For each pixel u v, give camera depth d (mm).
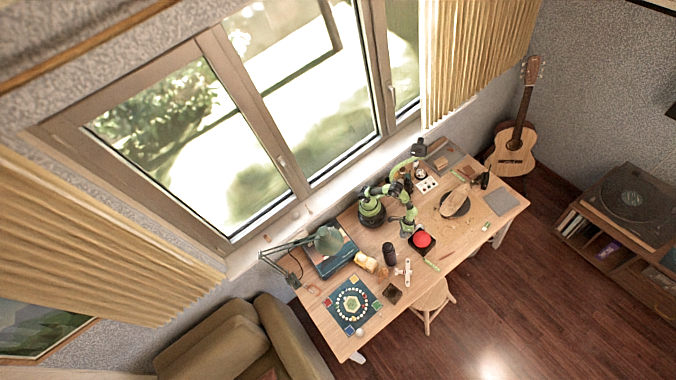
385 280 1986
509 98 2690
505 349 2367
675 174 2072
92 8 868
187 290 1733
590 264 2528
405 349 2477
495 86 2418
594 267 2514
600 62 2016
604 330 2322
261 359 2216
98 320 1575
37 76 842
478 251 2716
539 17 2148
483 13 1722
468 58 1895
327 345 2587
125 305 1571
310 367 1990
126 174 1264
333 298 1987
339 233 1699
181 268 1626
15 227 1059
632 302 2372
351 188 2056
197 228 1662
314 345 2430
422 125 2057
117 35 878
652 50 1783
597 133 2311
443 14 1552
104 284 1394
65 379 1707
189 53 1118
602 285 2450
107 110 1088
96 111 1072
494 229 2013
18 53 849
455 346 2429
